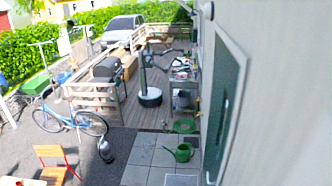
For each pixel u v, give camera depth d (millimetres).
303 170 277
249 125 704
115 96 3211
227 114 1077
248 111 693
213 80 1747
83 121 2997
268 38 522
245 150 701
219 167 1227
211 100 1871
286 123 411
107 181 2471
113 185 2414
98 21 8700
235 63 903
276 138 449
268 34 517
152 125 3602
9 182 1549
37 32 4792
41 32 4959
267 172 502
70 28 7369
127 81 5396
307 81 334
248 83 707
